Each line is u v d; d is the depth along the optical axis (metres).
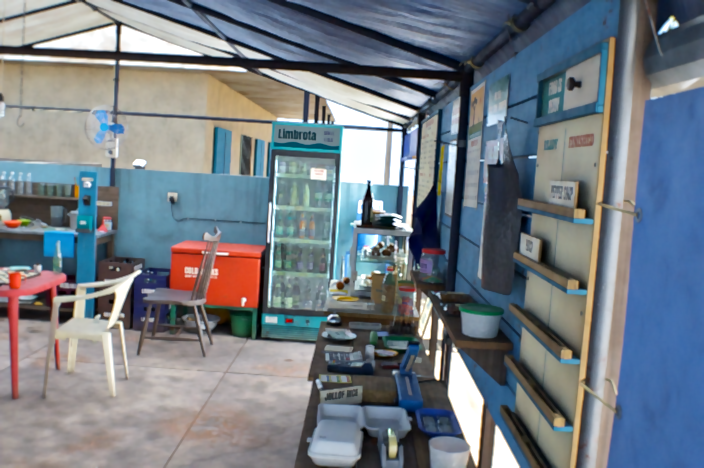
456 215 2.832
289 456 3.773
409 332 3.569
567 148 1.377
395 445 1.854
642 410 0.955
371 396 2.359
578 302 1.250
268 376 5.179
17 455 3.526
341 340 3.321
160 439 3.878
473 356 1.831
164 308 6.236
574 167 1.324
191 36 5.135
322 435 1.853
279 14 3.007
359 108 6.141
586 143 1.261
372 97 4.980
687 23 1.060
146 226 6.795
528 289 1.614
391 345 3.300
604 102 1.181
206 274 5.591
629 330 1.025
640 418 0.959
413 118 5.419
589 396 1.136
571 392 1.254
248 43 4.581
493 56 2.408
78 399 4.410
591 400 1.134
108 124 6.505
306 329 6.247
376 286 4.112
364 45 3.010
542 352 1.461
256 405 4.540
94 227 6.158
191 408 4.401
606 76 1.177
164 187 6.761
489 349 1.829
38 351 5.394
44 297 6.866
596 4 1.289
